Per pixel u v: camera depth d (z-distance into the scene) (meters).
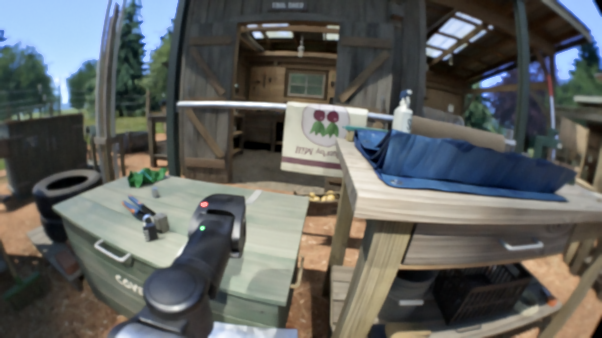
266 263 0.522
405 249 0.351
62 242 0.865
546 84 1.766
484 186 0.347
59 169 1.807
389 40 1.869
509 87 2.721
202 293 0.165
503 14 1.581
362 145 0.652
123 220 0.594
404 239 0.335
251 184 2.752
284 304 0.405
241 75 4.911
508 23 1.600
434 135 1.068
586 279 0.286
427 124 1.073
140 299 0.560
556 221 0.233
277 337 0.396
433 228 0.322
